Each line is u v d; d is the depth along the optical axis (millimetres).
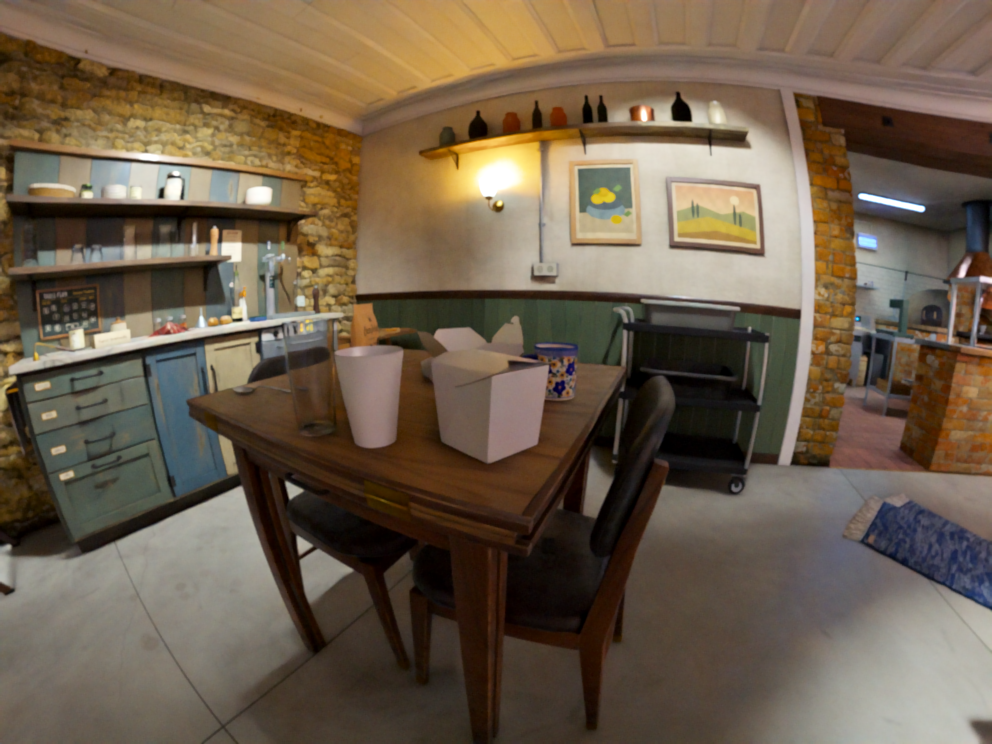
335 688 704
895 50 757
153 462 1221
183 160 1415
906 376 3011
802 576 970
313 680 713
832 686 492
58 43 583
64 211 838
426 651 721
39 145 659
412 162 2698
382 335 2466
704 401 1682
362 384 430
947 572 630
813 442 1829
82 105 802
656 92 1828
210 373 1535
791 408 1857
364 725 602
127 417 1098
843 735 359
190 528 1274
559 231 2341
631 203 2092
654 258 2118
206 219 1712
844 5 690
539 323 2515
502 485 374
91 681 411
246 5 966
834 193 1455
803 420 1841
